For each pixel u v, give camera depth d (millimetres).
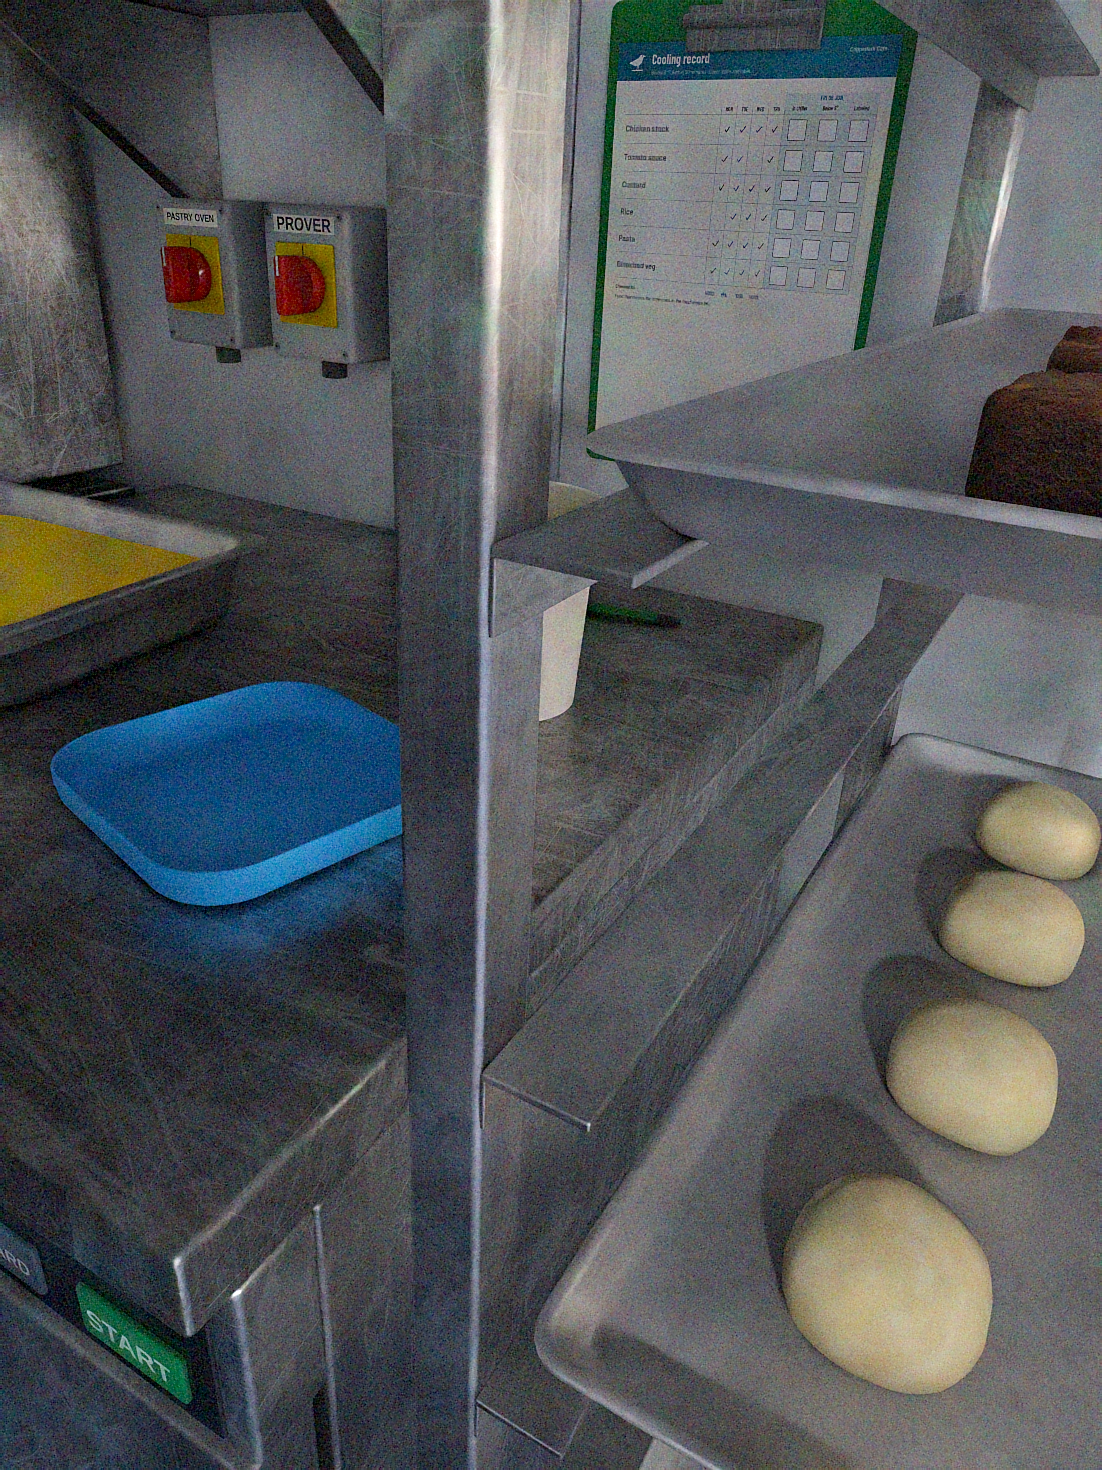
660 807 616
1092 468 212
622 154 803
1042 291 706
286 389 1071
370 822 515
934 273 734
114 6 875
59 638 656
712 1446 317
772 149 748
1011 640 801
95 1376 446
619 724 678
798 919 532
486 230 180
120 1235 335
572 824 565
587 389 901
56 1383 476
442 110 175
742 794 401
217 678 715
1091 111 657
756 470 182
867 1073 461
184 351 1123
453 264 185
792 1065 463
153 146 940
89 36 863
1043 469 217
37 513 892
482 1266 304
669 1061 792
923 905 577
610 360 870
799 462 278
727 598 908
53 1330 454
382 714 676
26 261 1000
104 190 1095
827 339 777
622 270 837
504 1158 297
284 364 1060
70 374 1071
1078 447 212
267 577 910
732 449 254
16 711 657
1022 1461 318
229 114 982
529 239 188
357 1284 433
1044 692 802
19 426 1038
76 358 1072
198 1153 360
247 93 963
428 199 183
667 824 636
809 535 190
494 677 219
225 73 967
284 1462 427
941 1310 326
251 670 730
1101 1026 495
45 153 989
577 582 238
